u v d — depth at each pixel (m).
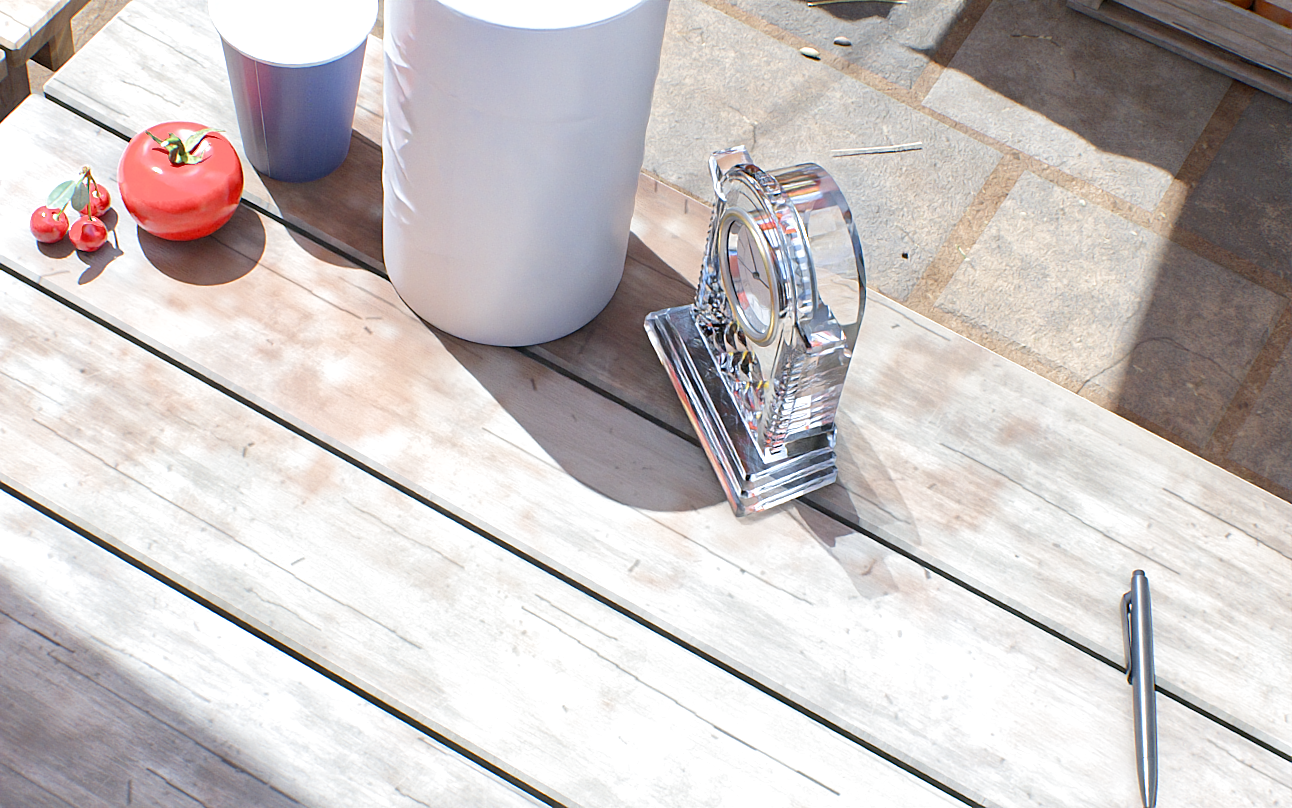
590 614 1.269
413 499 1.299
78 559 1.254
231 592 1.253
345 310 1.360
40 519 1.265
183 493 1.283
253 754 1.204
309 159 1.390
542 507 1.302
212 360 1.332
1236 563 1.331
